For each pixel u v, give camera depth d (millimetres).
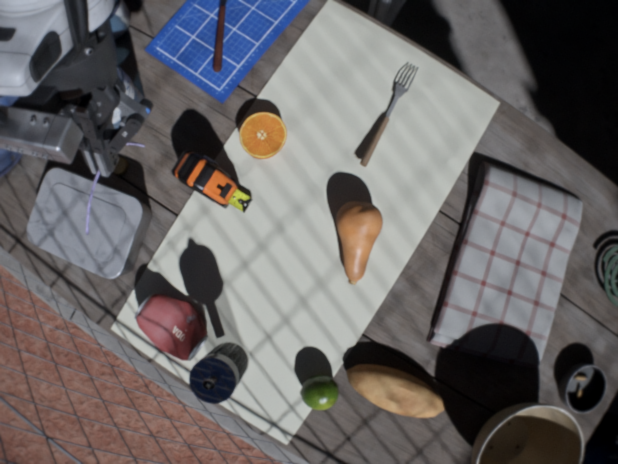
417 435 778
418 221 796
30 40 262
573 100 1575
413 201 798
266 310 788
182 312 776
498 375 784
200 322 762
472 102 808
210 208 798
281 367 783
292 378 782
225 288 790
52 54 281
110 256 727
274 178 800
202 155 806
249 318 787
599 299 790
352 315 787
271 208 797
